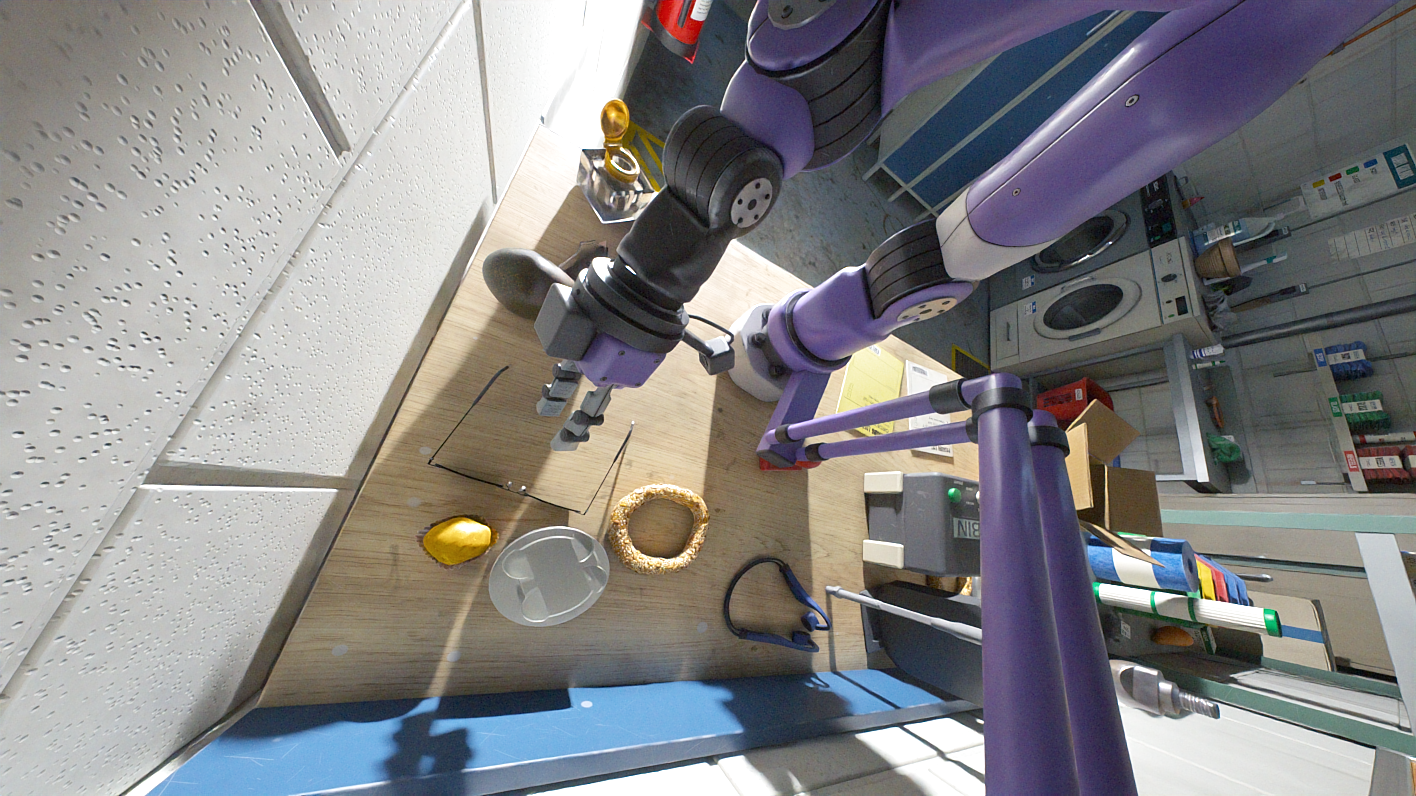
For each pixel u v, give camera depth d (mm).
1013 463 141
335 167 169
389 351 279
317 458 236
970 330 2721
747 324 409
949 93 1813
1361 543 604
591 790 226
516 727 247
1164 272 2063
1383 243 1896
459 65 237
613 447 362
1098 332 2225
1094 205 184
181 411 143
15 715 120
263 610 237
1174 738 467
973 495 477
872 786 274
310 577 282
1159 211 2166
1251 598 1296
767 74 119
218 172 122
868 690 414
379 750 207
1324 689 993
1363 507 1522
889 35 109
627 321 173
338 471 267
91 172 94
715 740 276
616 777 241
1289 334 2023
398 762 201
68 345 101
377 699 253
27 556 108
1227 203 2412
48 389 100
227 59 114
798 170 146
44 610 121
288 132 141
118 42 91
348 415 254
